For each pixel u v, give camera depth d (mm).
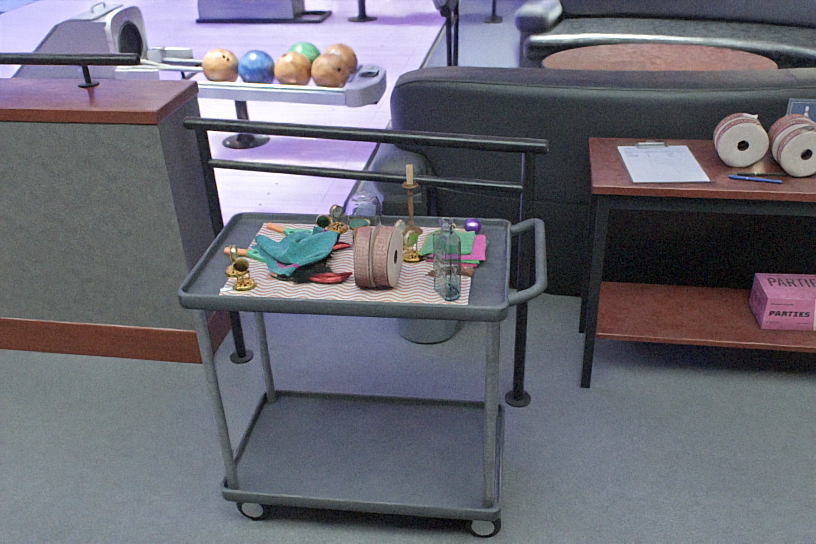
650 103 2545
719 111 2530
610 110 2582
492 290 1774
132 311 2782
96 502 2276
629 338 2527
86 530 2186
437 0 3929
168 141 2461
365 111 5247
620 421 2495
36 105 2444
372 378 2735
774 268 2947
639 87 2550
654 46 4419
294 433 2299
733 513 2154
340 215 2042
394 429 2298
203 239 2759
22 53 2600
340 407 2393
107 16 4425
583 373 2614
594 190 2256
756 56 4167
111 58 2542
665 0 5300
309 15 7950
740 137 2273
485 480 1964
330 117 5167
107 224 2606
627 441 2415
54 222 2639
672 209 2272
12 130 2481
